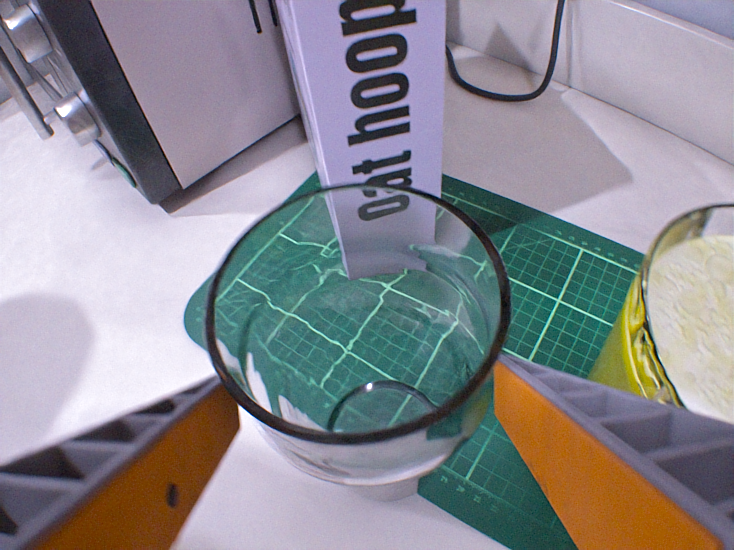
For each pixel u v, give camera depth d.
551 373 0.105
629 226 0.321
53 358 0.302
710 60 0.311
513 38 0.443
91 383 0.287
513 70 0.459
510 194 0.351
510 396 0.112
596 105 0.412
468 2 0.452
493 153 0.381
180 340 0.301
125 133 0.309
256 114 0.387
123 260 0.351
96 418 0.272
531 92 0.432
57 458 0.073
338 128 0.217
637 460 0.056
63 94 0.382
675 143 0.372
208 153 0.374
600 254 0.306
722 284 0.116
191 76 0.323
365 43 0.185
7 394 0.287
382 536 0.220
